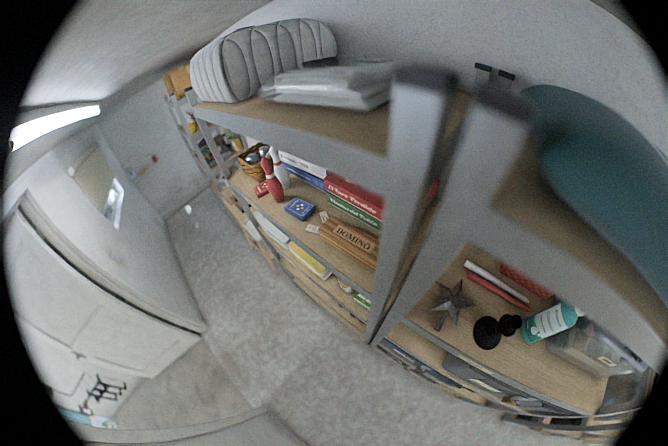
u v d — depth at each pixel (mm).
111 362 576
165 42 402
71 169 434
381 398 1141
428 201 566
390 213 213
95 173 820
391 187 186
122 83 517
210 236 2285
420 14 306
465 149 114
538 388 227
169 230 2403
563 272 101
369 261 477
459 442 760
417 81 104
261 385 1206
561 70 183
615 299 58
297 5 443
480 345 343
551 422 369
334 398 1159
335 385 1233
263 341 1472
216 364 1282
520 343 323
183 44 592
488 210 132
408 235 218
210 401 1026
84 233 503
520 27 186
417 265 241
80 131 584
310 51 428
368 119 237
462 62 340
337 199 616
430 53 374
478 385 486
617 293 58
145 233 1533
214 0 269
